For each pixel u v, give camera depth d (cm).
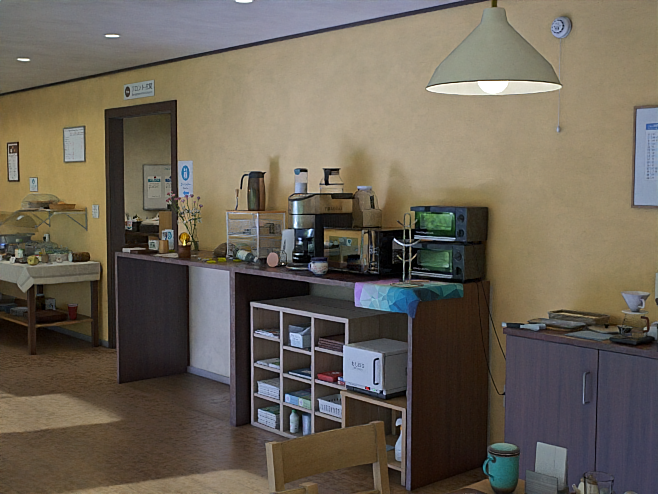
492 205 458.6
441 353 436.6
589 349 363.1
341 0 465.0
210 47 628.5
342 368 508.9
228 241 599.5
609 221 407.4
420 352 426.1
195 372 685.3
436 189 487.6
